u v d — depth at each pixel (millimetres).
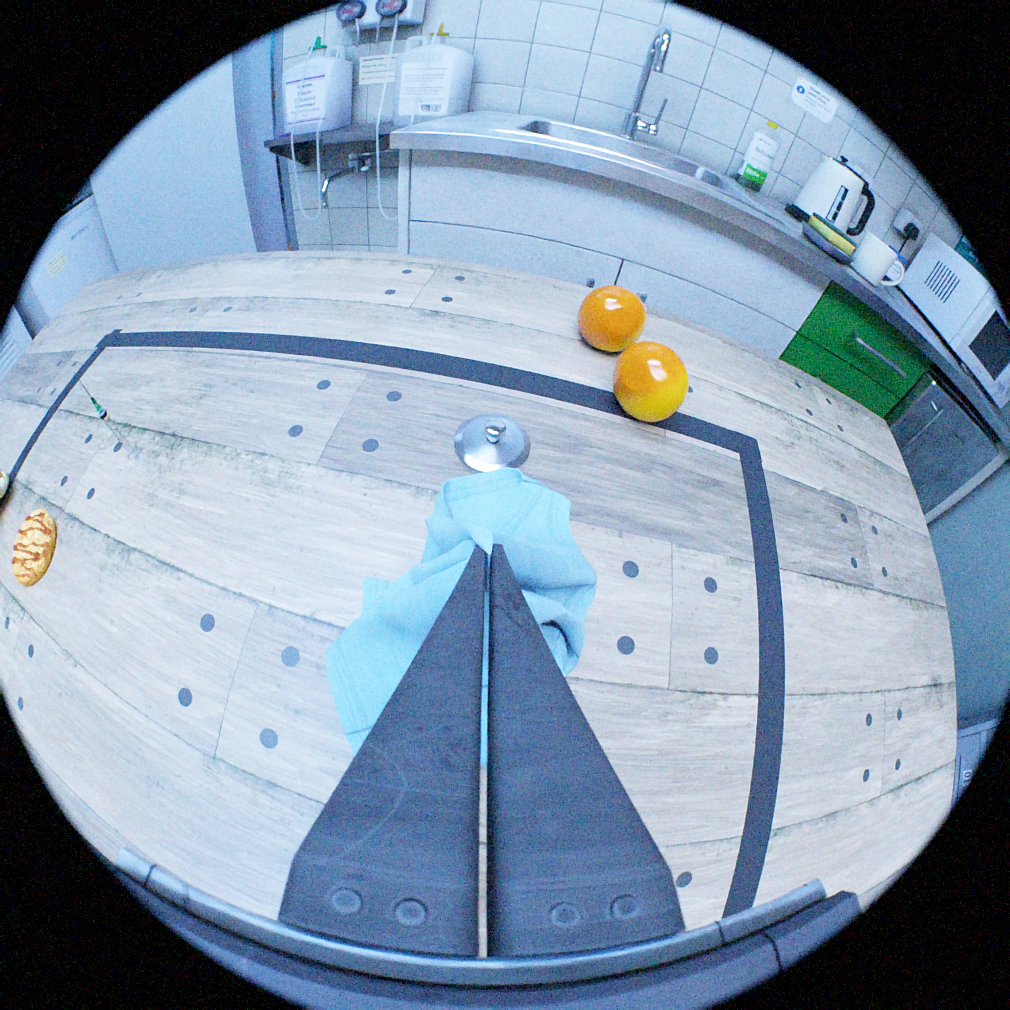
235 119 578
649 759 241
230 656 234
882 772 229
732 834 210
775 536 354
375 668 242
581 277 620
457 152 444
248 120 656
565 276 625
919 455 666
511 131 436
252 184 864
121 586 234
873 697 274
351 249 1145
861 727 257
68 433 292
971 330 440
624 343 414
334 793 51
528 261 610
